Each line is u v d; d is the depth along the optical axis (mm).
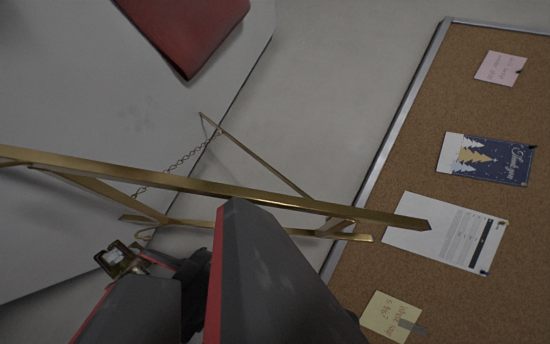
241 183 430
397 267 355
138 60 217
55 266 242
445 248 352
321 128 433
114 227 298
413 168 384
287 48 481
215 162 446
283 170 425
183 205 435
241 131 453
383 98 430
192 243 417
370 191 381
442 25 429
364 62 451
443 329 331
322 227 231
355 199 397
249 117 458
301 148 430
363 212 157
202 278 217
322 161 419
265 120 452
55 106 173
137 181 129
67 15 154
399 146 395
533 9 430
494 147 373
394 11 467
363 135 420
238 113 463
